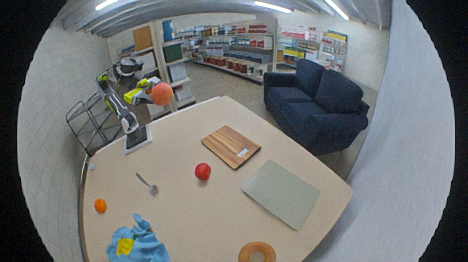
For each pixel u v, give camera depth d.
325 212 0.359
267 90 1.953
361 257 0.123
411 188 0.101
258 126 0.713
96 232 0.258
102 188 0.426
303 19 4.841
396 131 0.361
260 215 0.386
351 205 0.479
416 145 0.137
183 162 0.555
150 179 0.489
